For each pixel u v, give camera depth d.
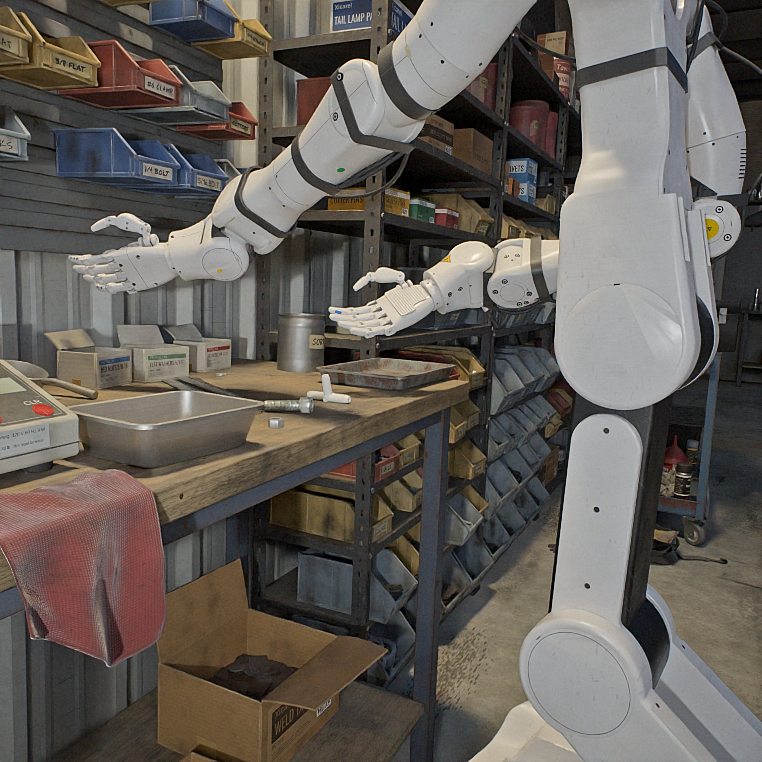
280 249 1.886
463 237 2.045
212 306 1.655
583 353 0.820
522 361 3.033
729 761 0.934
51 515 0.549
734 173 1.018
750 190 1.037
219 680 1.414
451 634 2.206
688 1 0.894
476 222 2.196
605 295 0.800
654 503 0.909
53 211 1.205
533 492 3.296
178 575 1.633
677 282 0.757
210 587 1.437
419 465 1.903
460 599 2.288
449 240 2.417
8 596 0.551
